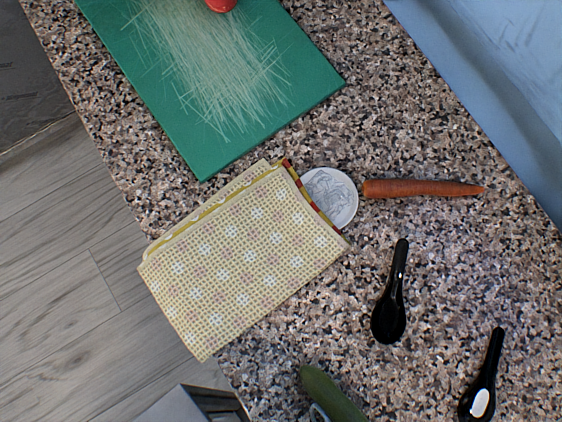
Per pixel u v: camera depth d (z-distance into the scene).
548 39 0.935
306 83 1.084
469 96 1.260
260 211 1.014
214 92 1.078
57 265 1.831
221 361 0.947
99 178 1.919
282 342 0.956
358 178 1.042
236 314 0.960
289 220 0.998
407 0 1.279
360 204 1.027
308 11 1.145
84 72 1.106
